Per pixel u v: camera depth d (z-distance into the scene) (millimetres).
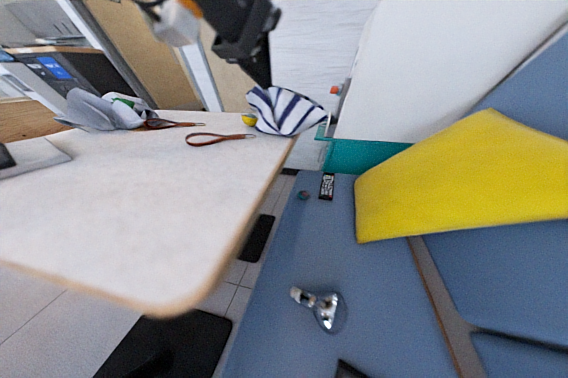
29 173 219
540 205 168
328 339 256
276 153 255
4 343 551
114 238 133
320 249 380
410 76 386
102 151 273
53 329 579
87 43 4131
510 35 302
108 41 1662
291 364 235
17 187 193
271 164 227
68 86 1749
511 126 239
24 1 3361
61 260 118
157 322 579
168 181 198
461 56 339
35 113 517
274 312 285
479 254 260
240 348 251
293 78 718
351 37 566
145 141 307
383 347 248
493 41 313
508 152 207
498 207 192
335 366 233
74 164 238
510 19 287
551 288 185
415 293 305
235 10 173
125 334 564
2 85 2194
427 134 500
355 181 547
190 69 1655
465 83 376
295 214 471
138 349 524
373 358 239
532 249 208
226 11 171
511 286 215
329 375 226
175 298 98
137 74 1944
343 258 362
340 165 702
